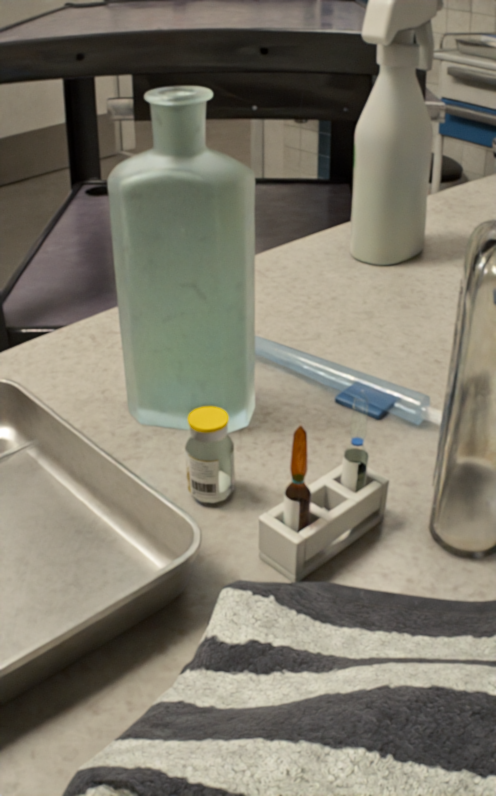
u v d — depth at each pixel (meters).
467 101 2.020
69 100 1.456
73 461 0.385
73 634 0.275
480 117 1.977
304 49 0.805
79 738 0.264
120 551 0.347
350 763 0.208
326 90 0.878
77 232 1.322
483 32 2.153
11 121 3.673
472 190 0.799
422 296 0.572
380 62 0.551
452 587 0.328
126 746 0.226
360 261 0.626
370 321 0.537
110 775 0.199
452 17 2.441
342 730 0.218
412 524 0.364
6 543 0.350
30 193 3.673
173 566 0.300
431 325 0.533
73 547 0.349
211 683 0.273
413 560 0.343
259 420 0.437
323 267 0.615
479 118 1.980
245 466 0.402
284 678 0.266
